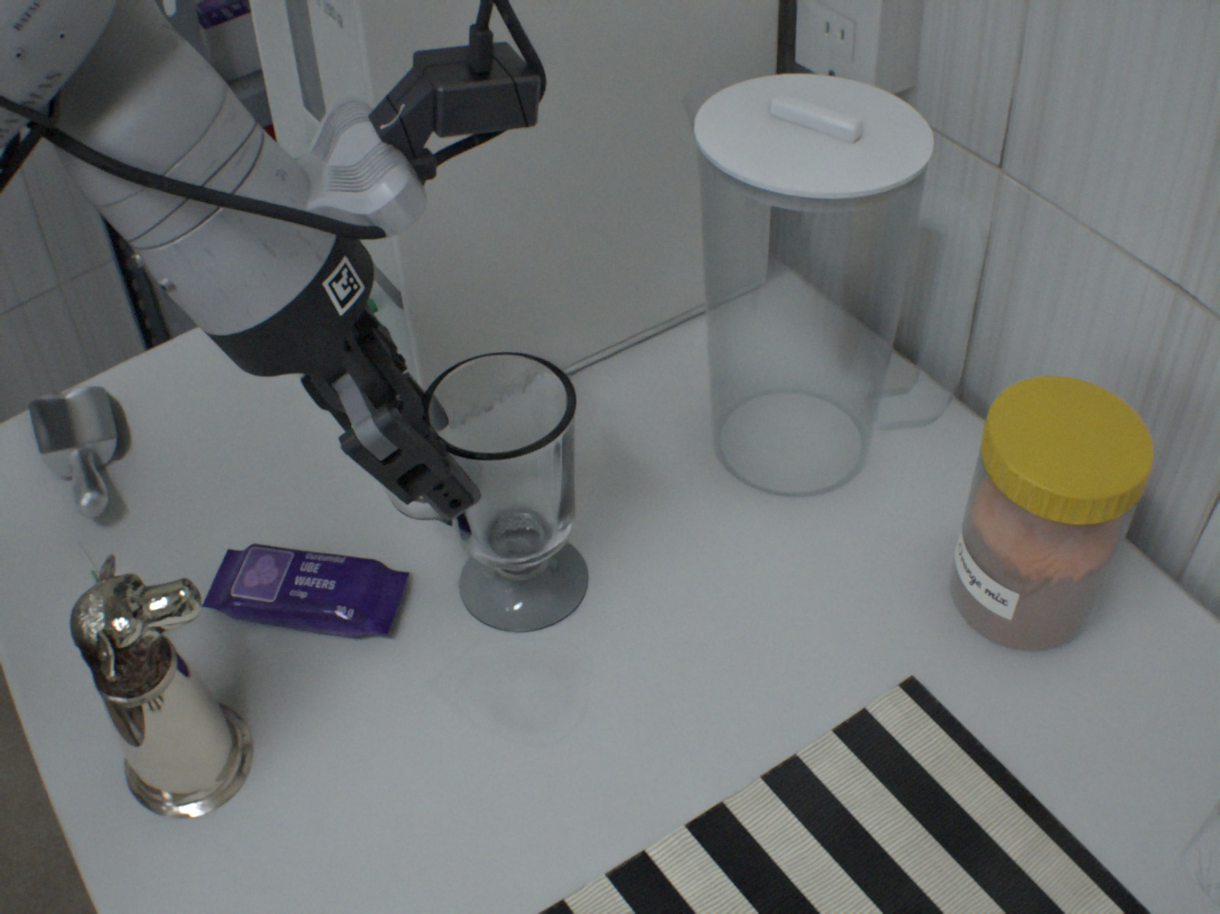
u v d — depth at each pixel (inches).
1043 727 24.25
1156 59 21.68
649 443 30.18
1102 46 22.74
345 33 22.93
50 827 53.93
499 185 26.70
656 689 25.25
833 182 22.33
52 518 28.84
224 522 28.66
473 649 26.03
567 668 25.66
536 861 22.56
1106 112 23.56
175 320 49.23
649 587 27.10
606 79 26.55
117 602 20.11
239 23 32.08
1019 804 22.91
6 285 62.58
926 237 30.60
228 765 23.59
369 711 24.95
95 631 19.92
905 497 28.77
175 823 23.00
